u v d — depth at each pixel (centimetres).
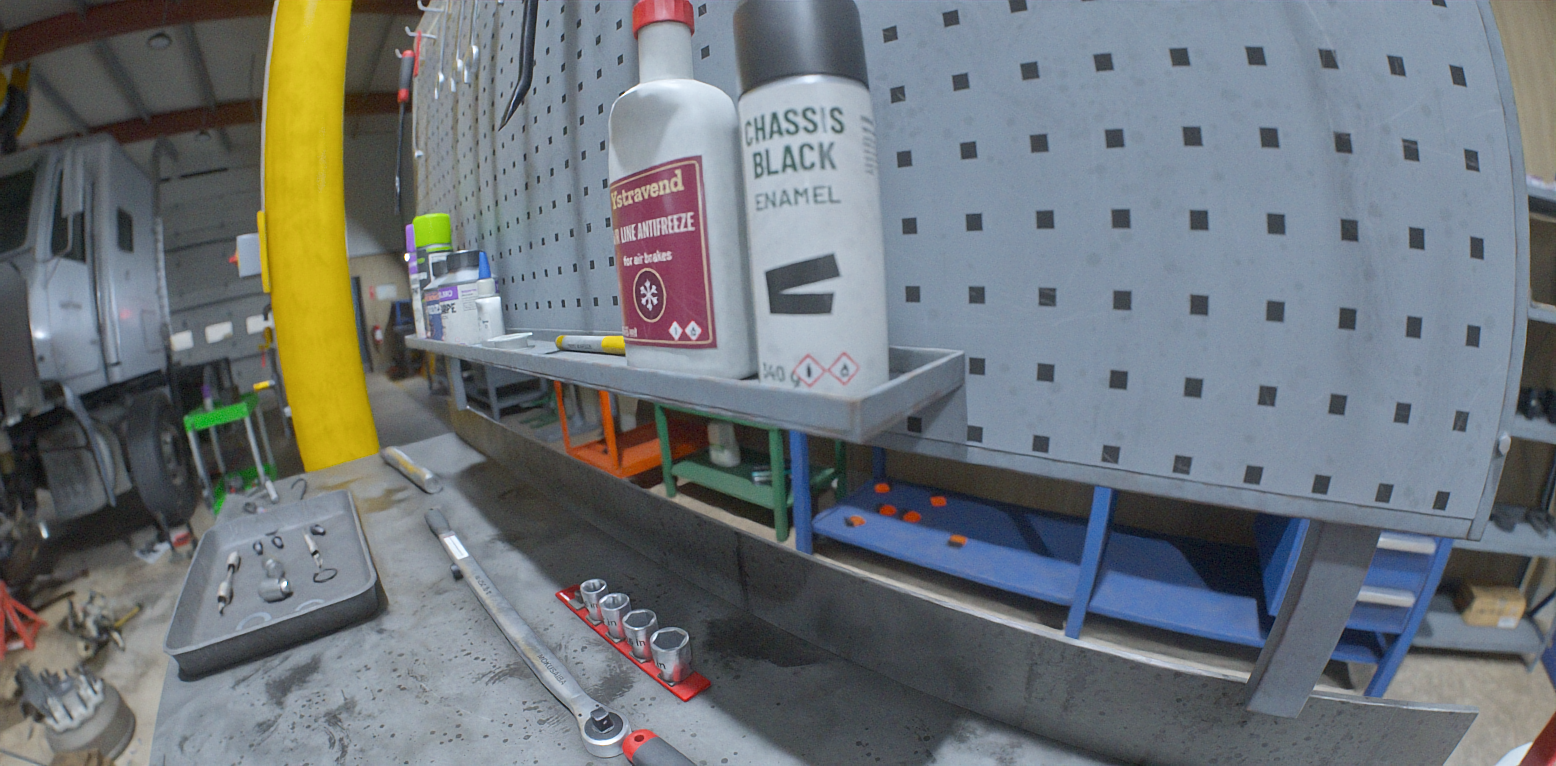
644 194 29.0
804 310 22.4
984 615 33.8
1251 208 14.8
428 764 30.4
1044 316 23.1
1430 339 9.1
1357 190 10.8
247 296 736.7
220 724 26.8
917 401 22.6
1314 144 11.8
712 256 27.7
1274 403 15.5
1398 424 10.7
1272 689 16.5
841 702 38.7
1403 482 10.5
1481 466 6.9
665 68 27.7
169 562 185.2
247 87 493.4
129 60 260.5
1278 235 14.1
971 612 34.4
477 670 42.9
